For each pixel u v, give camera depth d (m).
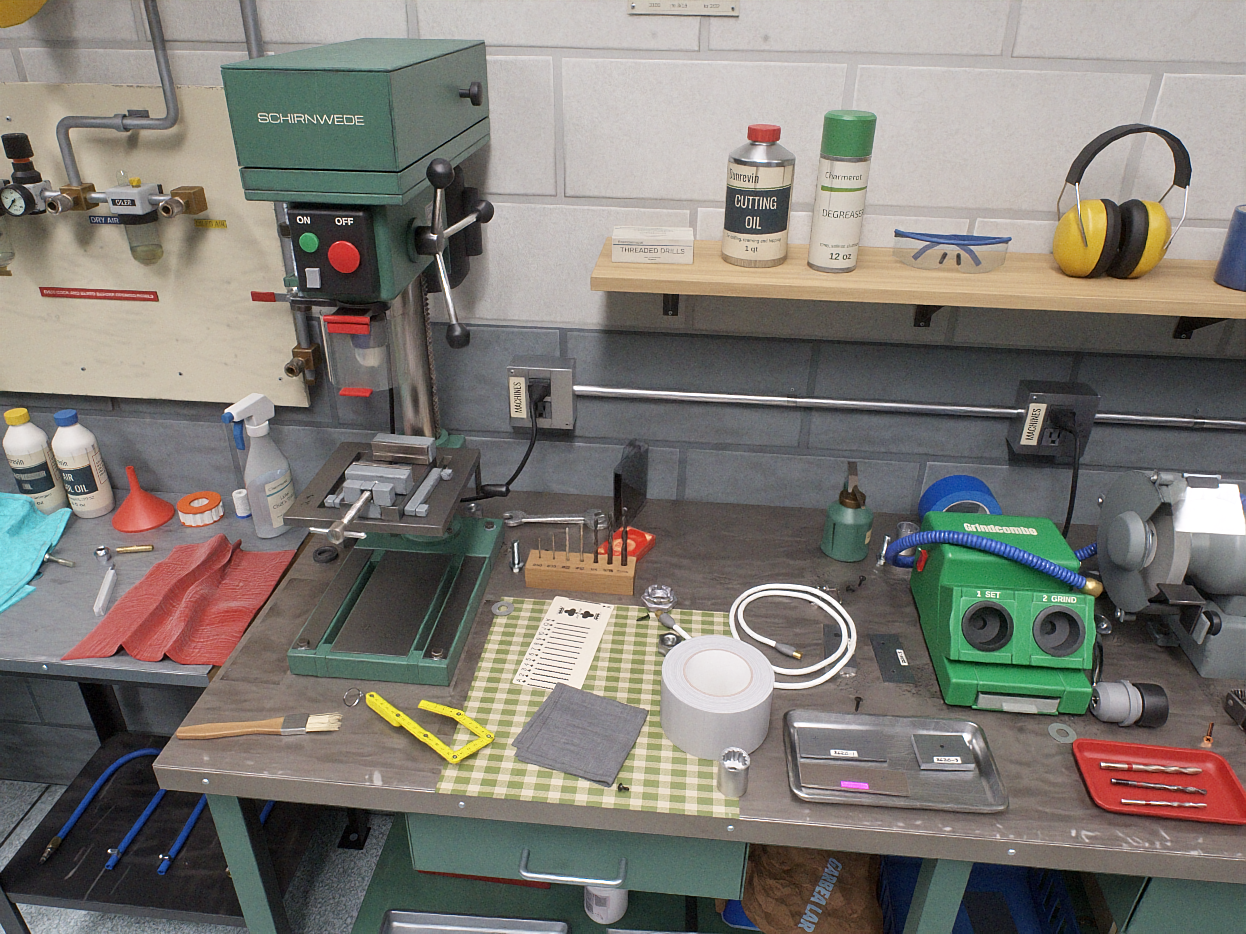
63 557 1.446
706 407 1.456
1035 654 1.081
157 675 1.223
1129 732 1.073
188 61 1.269
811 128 1.236
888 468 1.480
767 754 1.037
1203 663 1.153
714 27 1.186
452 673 1.139
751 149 1.143
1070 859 0.945
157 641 1.267
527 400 1.419
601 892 1.565
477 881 1.686
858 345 1.382
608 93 1.238
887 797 0.982
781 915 1.626
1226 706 1.100
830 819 0.958
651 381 1.443
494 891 1.668
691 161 1.272
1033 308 1.123
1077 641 1.074
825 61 1.194
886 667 1.165
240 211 1.338
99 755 1.851
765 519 1.482
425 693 1.117
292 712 1.085
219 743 1.040
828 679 1.148
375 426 1.534
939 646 1.136
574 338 1.420
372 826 2.002
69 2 1.245
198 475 1.619
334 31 1.232
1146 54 1.153
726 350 1.405
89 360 1.487
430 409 1.265
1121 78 1.169
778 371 1.414
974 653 1.086
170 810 1.733
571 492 1.560
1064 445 1.369
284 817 1.723
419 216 1.059
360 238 0.930
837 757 1.027
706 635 1.104
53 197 1.246
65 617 1.314
